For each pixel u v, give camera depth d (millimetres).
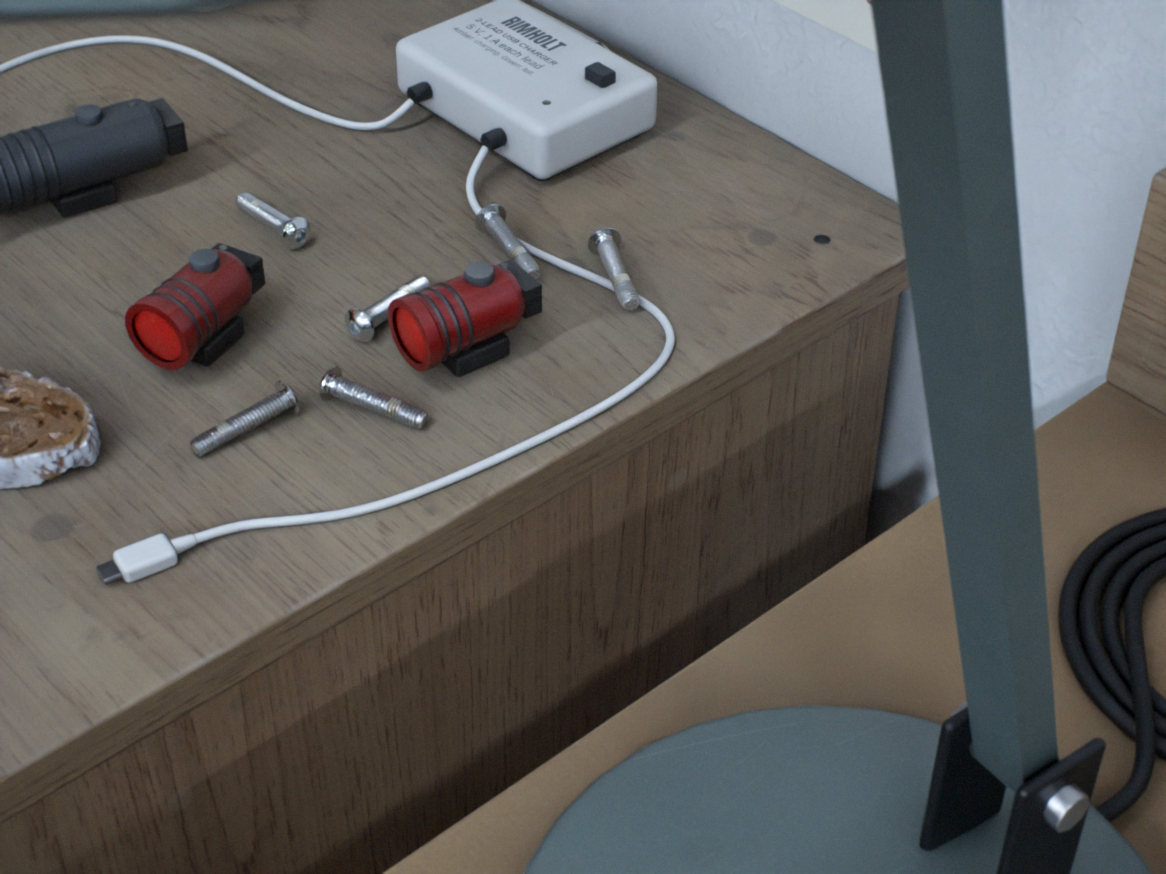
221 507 658
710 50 853
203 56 883
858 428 837
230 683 618
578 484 713
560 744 799
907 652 609
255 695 646
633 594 779
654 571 781
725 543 809
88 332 731
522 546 709
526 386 708
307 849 712
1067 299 756
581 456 688
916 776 545
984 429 377
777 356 744
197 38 901
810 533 856
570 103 802
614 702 812
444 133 840
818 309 747
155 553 631
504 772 780
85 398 701
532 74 819
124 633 613
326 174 814
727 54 846
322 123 845
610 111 809
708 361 720
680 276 761
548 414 696
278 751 670
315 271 762
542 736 786
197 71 878
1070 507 660
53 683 597
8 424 670
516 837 553
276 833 694
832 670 603
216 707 636
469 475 669
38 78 873
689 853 522
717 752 553
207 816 662
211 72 878
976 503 401
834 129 815
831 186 810
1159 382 692
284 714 662
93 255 769
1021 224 757
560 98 805
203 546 643
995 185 332
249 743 657
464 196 802
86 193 787
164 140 788
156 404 699
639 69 823
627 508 744
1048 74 714
